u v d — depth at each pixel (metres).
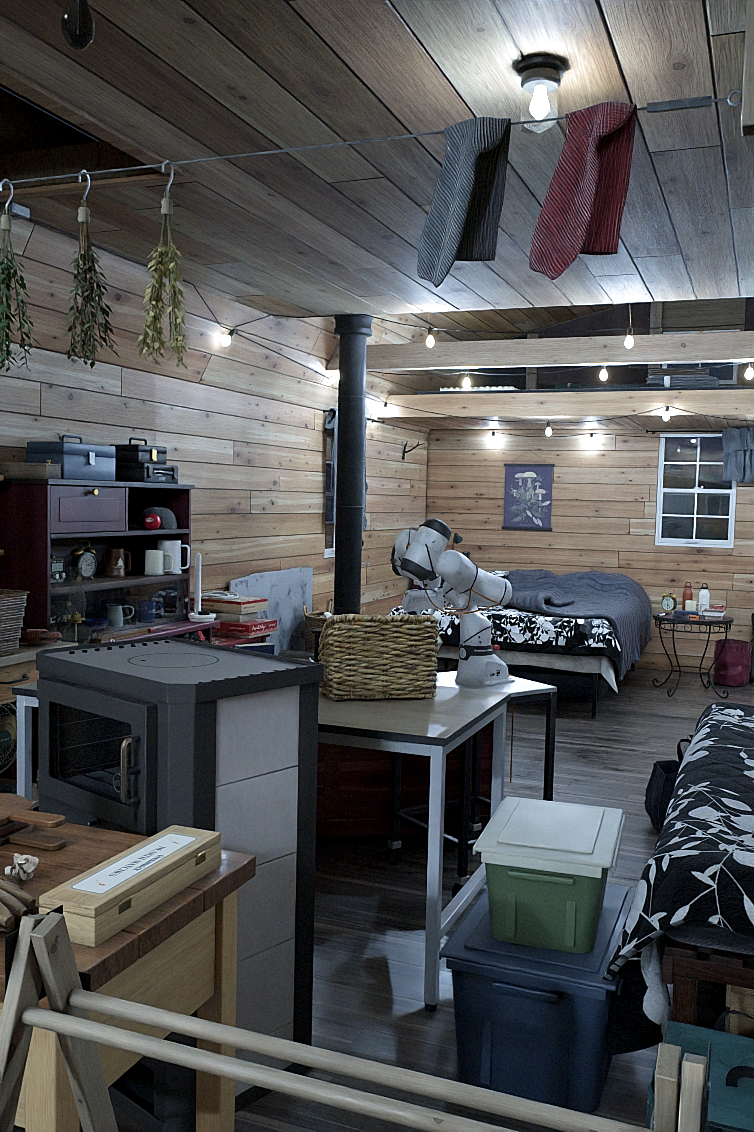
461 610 3.509
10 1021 0.905
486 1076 2.254
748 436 7.622
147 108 2.562
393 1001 2.662
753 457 7.624
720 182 3.031
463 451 8.631
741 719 3.562
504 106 2.487
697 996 2.730
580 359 5.781
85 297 1.516
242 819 2.136
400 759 3.628
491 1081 2.263
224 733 2.081
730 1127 1.692
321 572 6.774
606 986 2.118
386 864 3.660
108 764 2.403
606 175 1.231
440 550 3.281
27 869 1.396
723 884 2.047
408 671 3.008
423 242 1.333
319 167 2.983
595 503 8.244
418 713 2.829
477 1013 2.253
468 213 1.297
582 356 5.776
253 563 5.863
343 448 5.471
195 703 2.015
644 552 8.122
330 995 2.686
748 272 4.177
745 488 7.812
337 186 3.160
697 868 2.088
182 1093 2.070
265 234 3.760
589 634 6.120
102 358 4.440
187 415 5.122
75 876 1.421
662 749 5.490
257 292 4.838
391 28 2.090
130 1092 2.224
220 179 3.116
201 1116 1.512
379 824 3.860
